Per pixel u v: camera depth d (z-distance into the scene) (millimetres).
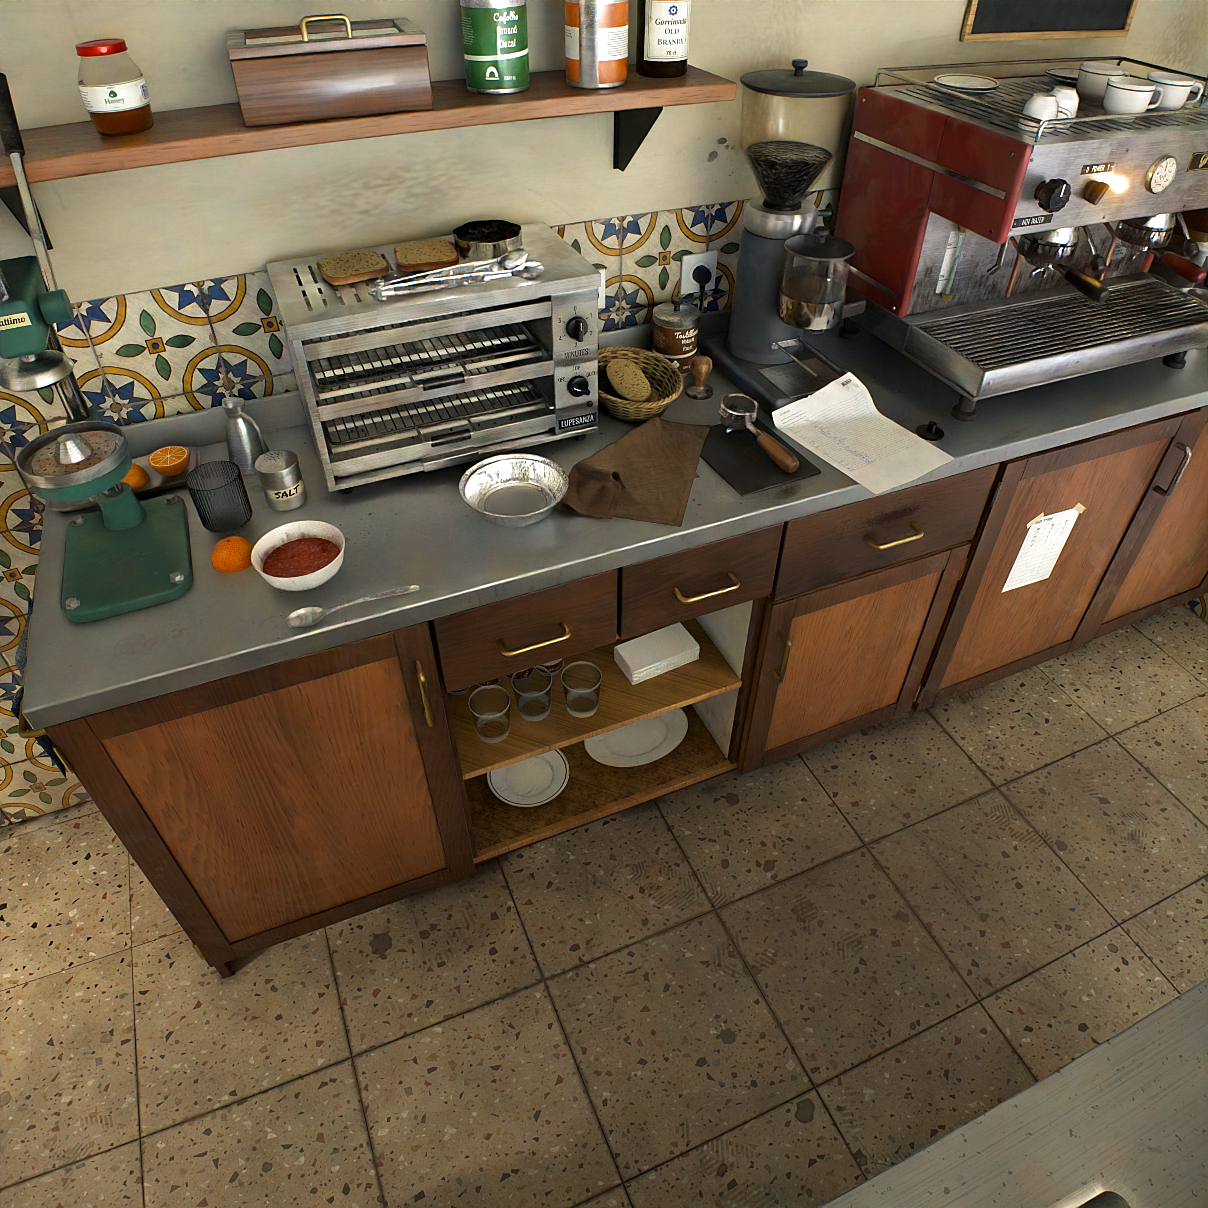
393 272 1398
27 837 1977
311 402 1337
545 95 1299
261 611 1258
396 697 1395
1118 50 1880
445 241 1469
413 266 1393
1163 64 1955
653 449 1581
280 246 1458
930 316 1717
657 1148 1509
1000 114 1483
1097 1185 677
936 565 1779
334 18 1124
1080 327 1691
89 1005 1687
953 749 2184
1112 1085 771
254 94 1144
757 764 1999
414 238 1542
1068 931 1811
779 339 1703
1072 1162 724
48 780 1966
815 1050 1636
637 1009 1698
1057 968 1750
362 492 1484
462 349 1526
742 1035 1659
